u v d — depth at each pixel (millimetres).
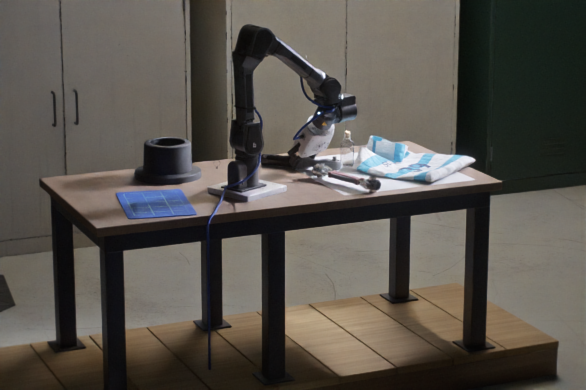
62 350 4486
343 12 6134
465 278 4495
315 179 4416
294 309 4850
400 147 4603
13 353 4477
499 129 6534
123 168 5850
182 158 4387
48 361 4415
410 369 4392
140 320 5072
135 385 4242
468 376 4484
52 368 4363
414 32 6275
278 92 6105
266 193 4228
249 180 4243
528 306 5208
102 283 4031
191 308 5187
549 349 4579
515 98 6530
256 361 4416
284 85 6108
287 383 4255
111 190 4298
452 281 5468
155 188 4319
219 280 4660
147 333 4639
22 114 5652
